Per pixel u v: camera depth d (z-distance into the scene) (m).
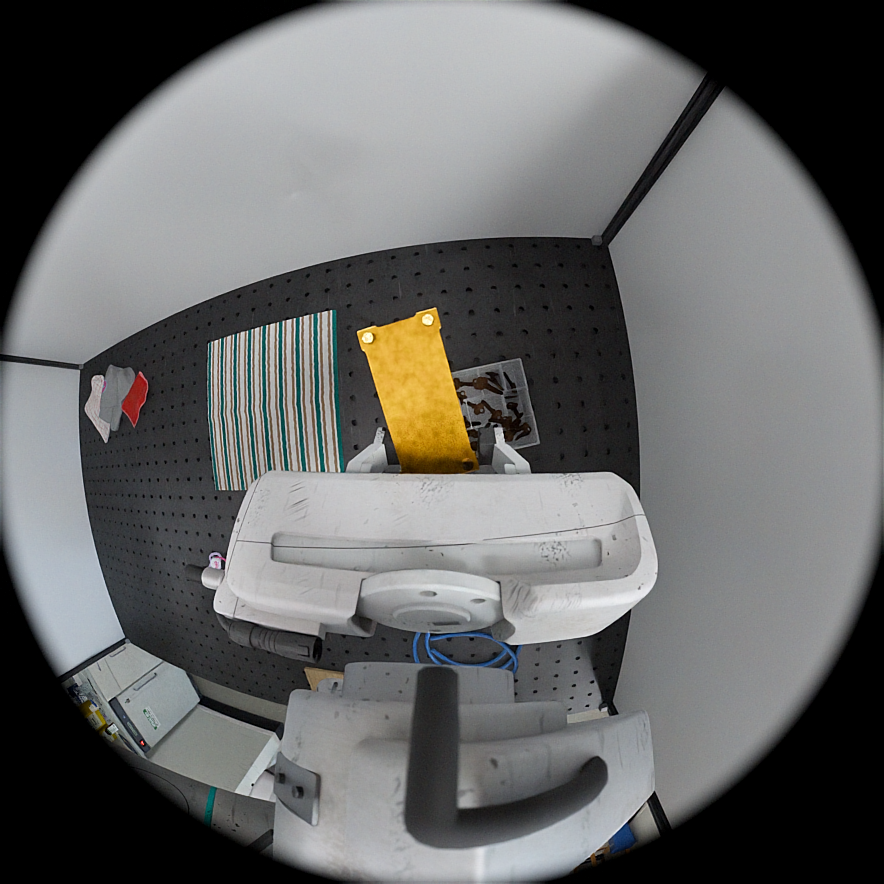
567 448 0.619
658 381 0.507
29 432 0.496
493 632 0.129
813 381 0.175
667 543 0.492
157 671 1.290
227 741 1.255
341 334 0.647
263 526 0.132
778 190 0.138
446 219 0.539
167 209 0.313
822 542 0.158
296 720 0.062
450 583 0.102
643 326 0.528
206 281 0.585
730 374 0.313
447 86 0.229
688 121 0.197
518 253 0.612
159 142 0.181
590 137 0.299
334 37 0.134
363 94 0.229
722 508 0.343
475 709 0.060
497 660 0.636
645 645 0.523
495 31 0.142
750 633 0.241
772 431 0.245
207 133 0.210
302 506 0.141
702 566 0.379
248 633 0.104
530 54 0.171
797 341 0.188
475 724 0.056
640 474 0.605
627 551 0.115
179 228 0.373
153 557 0.723
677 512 0.464
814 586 0.157
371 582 0.109
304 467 0.662
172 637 0.736
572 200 0.465
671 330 0.438
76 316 0.452
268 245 0.525
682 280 0.376
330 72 0.184
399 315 0.636
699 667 0.329
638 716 0.065
